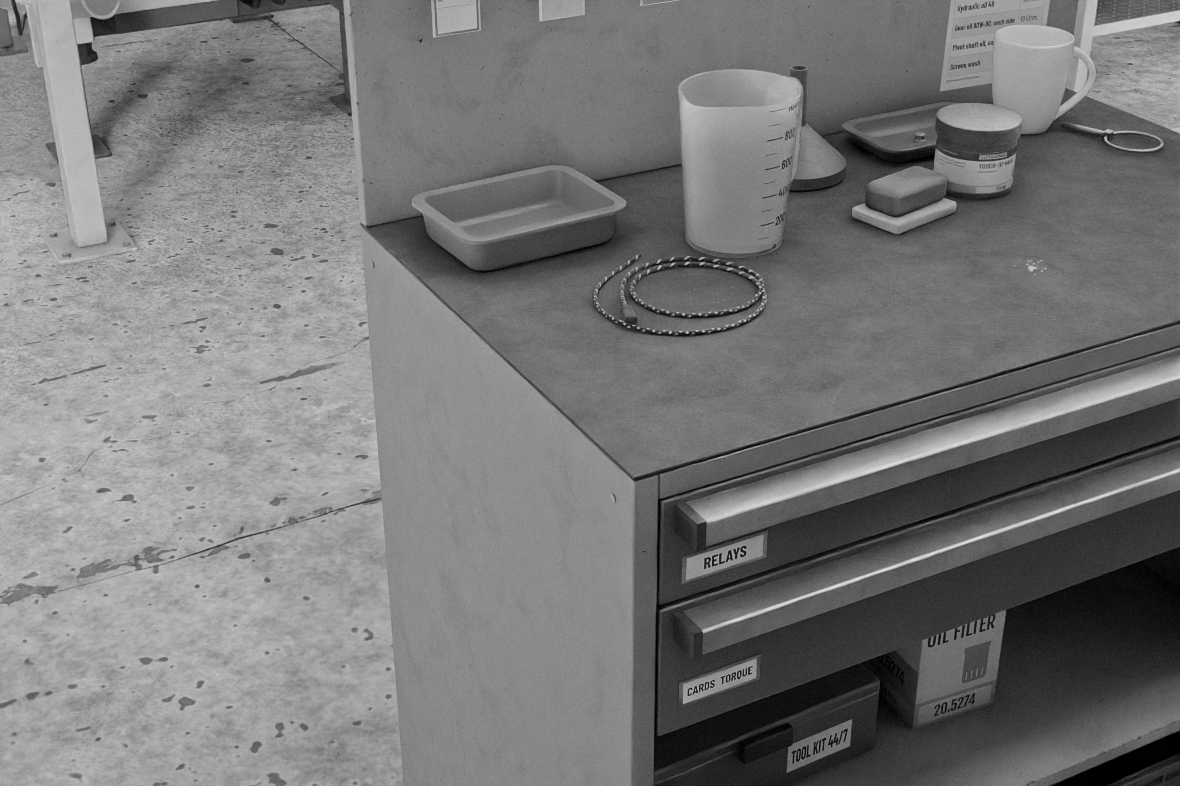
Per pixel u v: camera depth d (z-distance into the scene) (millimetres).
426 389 1569
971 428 1337
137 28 4134
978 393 1346
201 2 4128
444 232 1548
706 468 1236
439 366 1522
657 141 1739
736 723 1632
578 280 1508
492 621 1554
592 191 1604
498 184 1622
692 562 1270
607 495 1254
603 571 1294
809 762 1682
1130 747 1748
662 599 1272
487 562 1529
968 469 1380
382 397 1697
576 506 1312
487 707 1626
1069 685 1824
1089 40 4451
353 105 1568
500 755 1625
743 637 1290
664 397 1312
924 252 1561
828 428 1280
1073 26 1953
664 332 1407
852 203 1669
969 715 1780
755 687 1367
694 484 1237
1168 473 1467
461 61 1591
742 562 1297
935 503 1378
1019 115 1675
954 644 1726
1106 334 1407
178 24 4182
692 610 1289
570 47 1642
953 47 1878
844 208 1658
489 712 1625
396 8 1536
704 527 1218
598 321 1433
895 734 1753
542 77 1641
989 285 1495
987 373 1346
